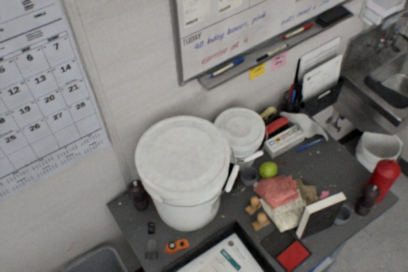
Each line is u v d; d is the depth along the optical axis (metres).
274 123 1.693
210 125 1.354
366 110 1.949
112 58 1.120
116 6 1.017
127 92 1.243
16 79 0.974
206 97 1.500
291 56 1.651
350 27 1.772
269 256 1.417
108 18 1.027
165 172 1.252
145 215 1.519
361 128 2.102
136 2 1.043
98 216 1.615
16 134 1.085
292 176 1.607
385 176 1.386
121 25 1.064
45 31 0.935
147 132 1.341
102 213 1.618
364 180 1.590
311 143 1.688
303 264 1.399
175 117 1.377
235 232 1.468
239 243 1.440
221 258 1.409
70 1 0.935
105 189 1.519
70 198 1.432
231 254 1.417
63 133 1.182
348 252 2.329
